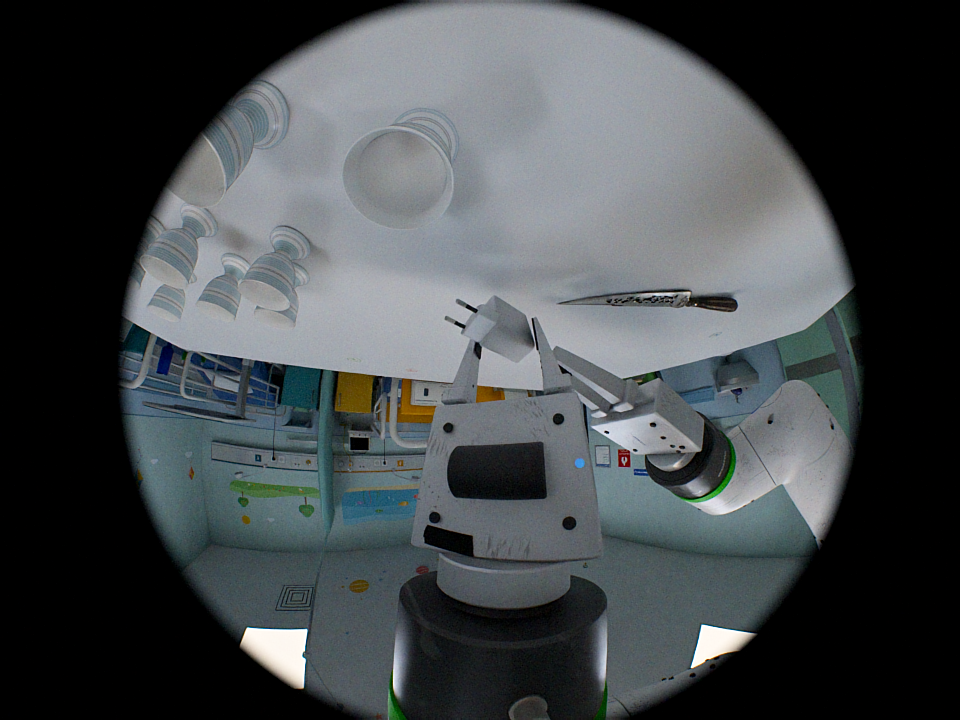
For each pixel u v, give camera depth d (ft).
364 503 6.573
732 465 0.381
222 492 2.953
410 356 1.565
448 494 0.294
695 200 0.282
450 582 0.175
